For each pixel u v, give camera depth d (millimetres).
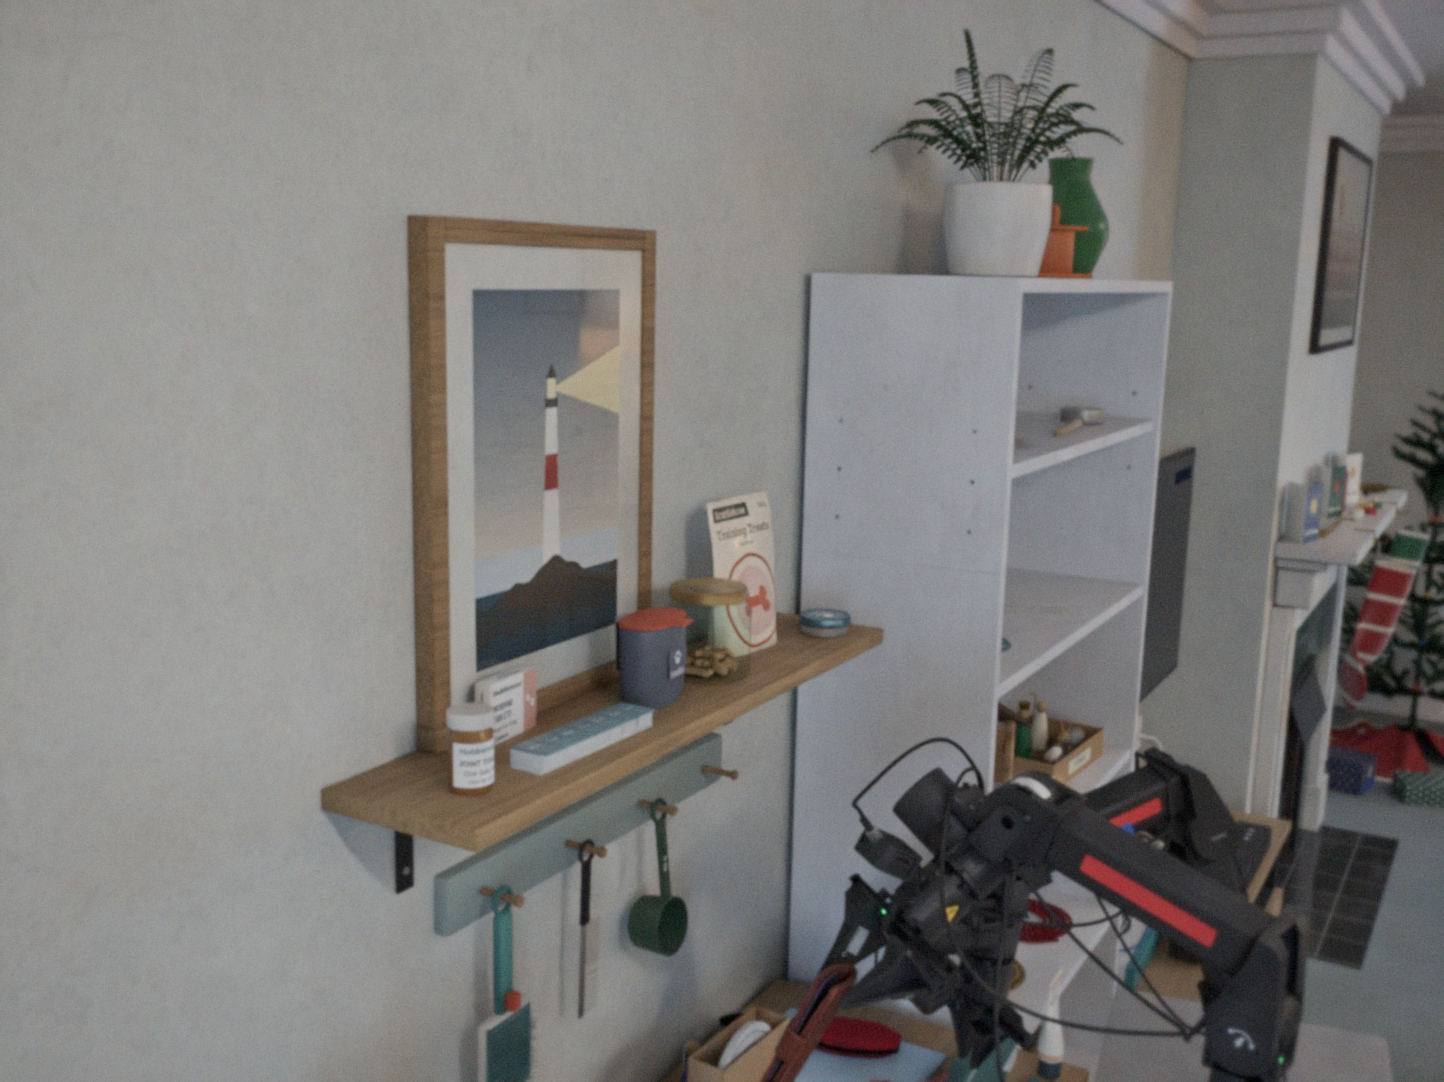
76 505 982
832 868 1989
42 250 938
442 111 1252
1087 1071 1805
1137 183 3262
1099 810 1591
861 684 1923
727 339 1728
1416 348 5907
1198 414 3667
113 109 972
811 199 1876
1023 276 1965
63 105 940
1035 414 2502
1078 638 2167
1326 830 4807
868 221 2036
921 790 1327
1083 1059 2654
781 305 1837
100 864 1032
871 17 1970
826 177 1907
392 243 1217
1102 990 2650
